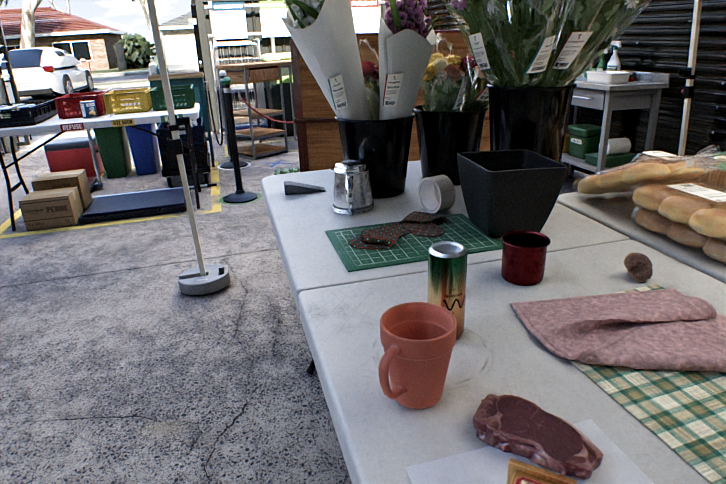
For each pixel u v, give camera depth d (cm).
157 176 492.6
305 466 148.5
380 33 121.7
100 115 364.5
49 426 166.4
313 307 87.7
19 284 272.3
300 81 255.7
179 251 309.1
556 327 75.2
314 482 142.8
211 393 181.4
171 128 232.6
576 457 51.9
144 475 146.3
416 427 59.7
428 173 157.3
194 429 164.3
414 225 121.1
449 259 70.6
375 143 137.7
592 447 53.2
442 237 115.3
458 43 241.6
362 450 56.6
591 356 68.5
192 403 176.5
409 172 173.0
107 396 181.0
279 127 664.0
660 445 55.0
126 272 282.6
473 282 94.5
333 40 123.2
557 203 136.5
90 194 412.9
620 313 78.6
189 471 147.6
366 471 53.7
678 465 52.2
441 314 64.2
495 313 83.6
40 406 176.1
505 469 53.1
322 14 118.3
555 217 126.1
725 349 69.4
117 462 151.2
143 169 498.0
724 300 84.3
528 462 53.9
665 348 69.9
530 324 78.8
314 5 122.7
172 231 343.2
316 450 154.3
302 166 272.3
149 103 383.8
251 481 143.7
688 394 62.3
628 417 59.5
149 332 221.8
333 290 93.5
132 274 279.8
